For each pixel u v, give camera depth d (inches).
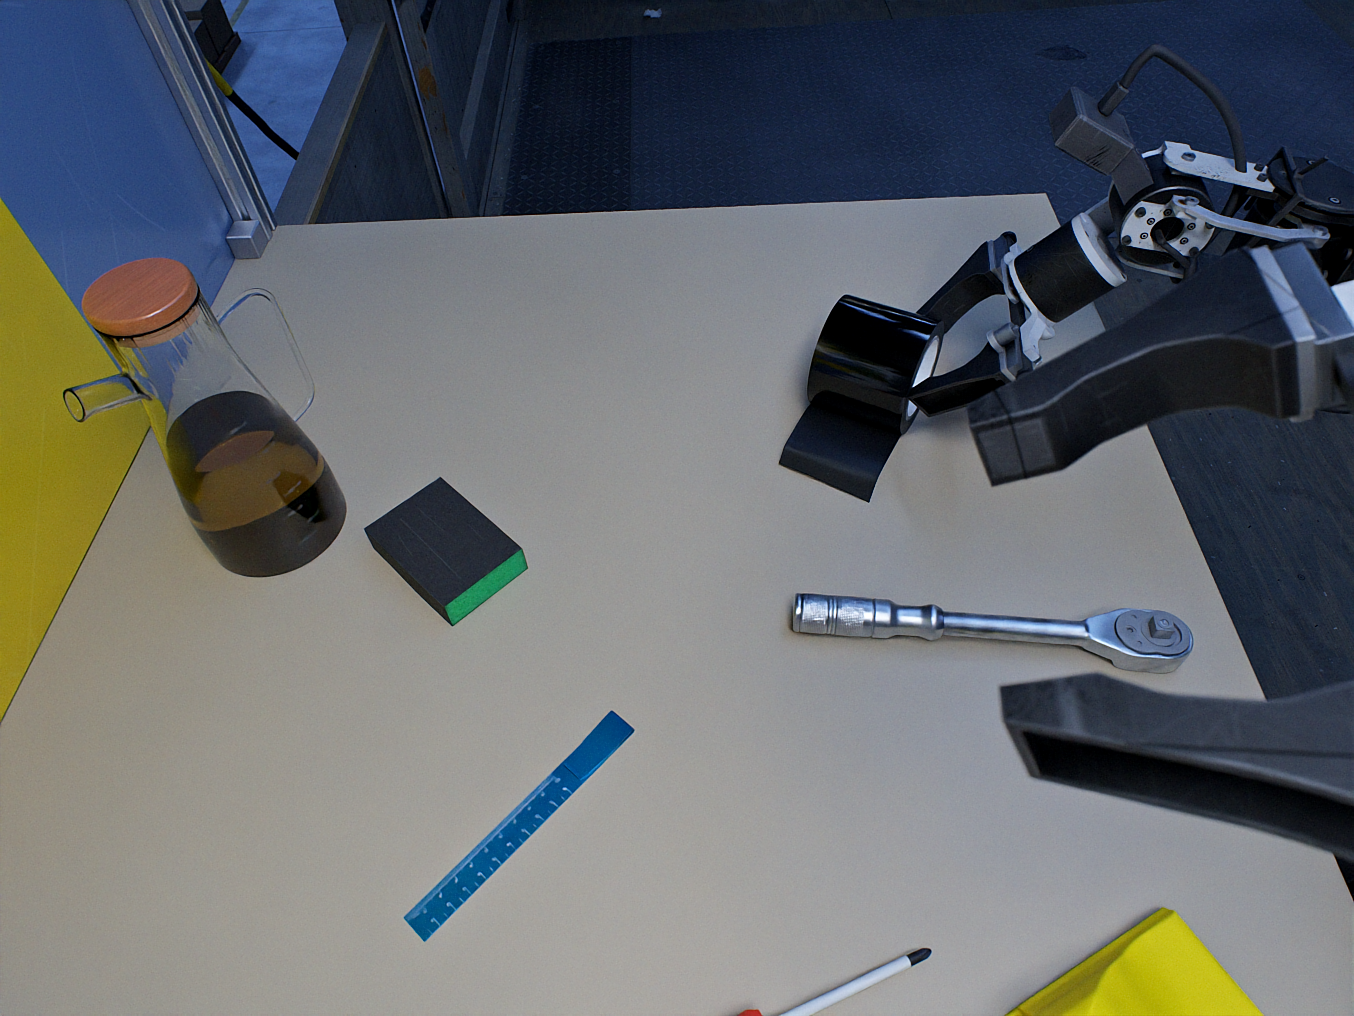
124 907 21.76
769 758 23.26
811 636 25.42
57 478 27.45
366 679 25.28
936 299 29.52
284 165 346.36
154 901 21.81
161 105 33.21
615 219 38.40
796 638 25.40
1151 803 7.63
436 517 27.46
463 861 21.99
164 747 24.31
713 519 28.17
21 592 25.91
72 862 22.50
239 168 36.27
